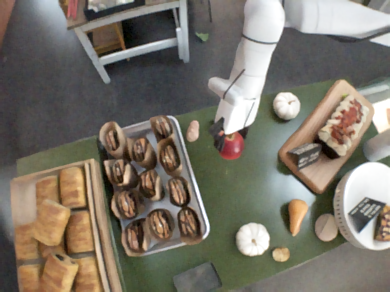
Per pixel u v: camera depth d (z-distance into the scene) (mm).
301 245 709
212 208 763
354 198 639
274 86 1993
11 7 2584
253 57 412
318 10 331
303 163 742
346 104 758
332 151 724
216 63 2087
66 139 1845
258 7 337
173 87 2000
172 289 670
